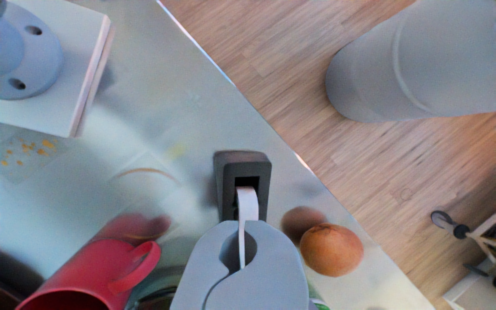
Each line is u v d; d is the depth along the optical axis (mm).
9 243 268
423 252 1452
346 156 1282
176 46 274
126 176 282
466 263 1489
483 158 1446
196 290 112
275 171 314
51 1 235
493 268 1488
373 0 1203
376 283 364
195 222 303
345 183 1300
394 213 1380
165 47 272
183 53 277
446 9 606
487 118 1415
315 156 1250
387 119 1038
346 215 341
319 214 333
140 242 294
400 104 848
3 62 204
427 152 1370
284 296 108
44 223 272
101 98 267
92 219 281
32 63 223
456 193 1442
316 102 1215
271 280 118
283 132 1203
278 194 319
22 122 243
